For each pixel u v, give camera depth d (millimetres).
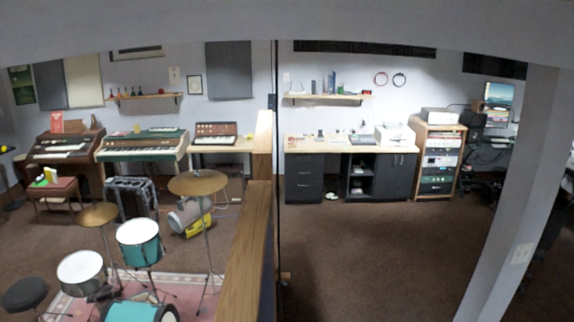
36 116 3911
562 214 1960
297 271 2914
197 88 3896
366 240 3340
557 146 998
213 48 3670
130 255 1975
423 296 2553
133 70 3767
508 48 825
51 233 3231
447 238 3311
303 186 3868
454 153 3789
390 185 3905
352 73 3898
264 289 914
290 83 3929
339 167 4406
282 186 4479
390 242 3295
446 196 4017
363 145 3762
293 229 3539
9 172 3854
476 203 3985
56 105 3822
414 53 3779
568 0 738
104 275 1982
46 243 3047
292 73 3879
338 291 2669
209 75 3800
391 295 2595
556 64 841
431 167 3856
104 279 1972
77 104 3842
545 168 1034
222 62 3743
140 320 1702
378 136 3848
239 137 4040
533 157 1055
